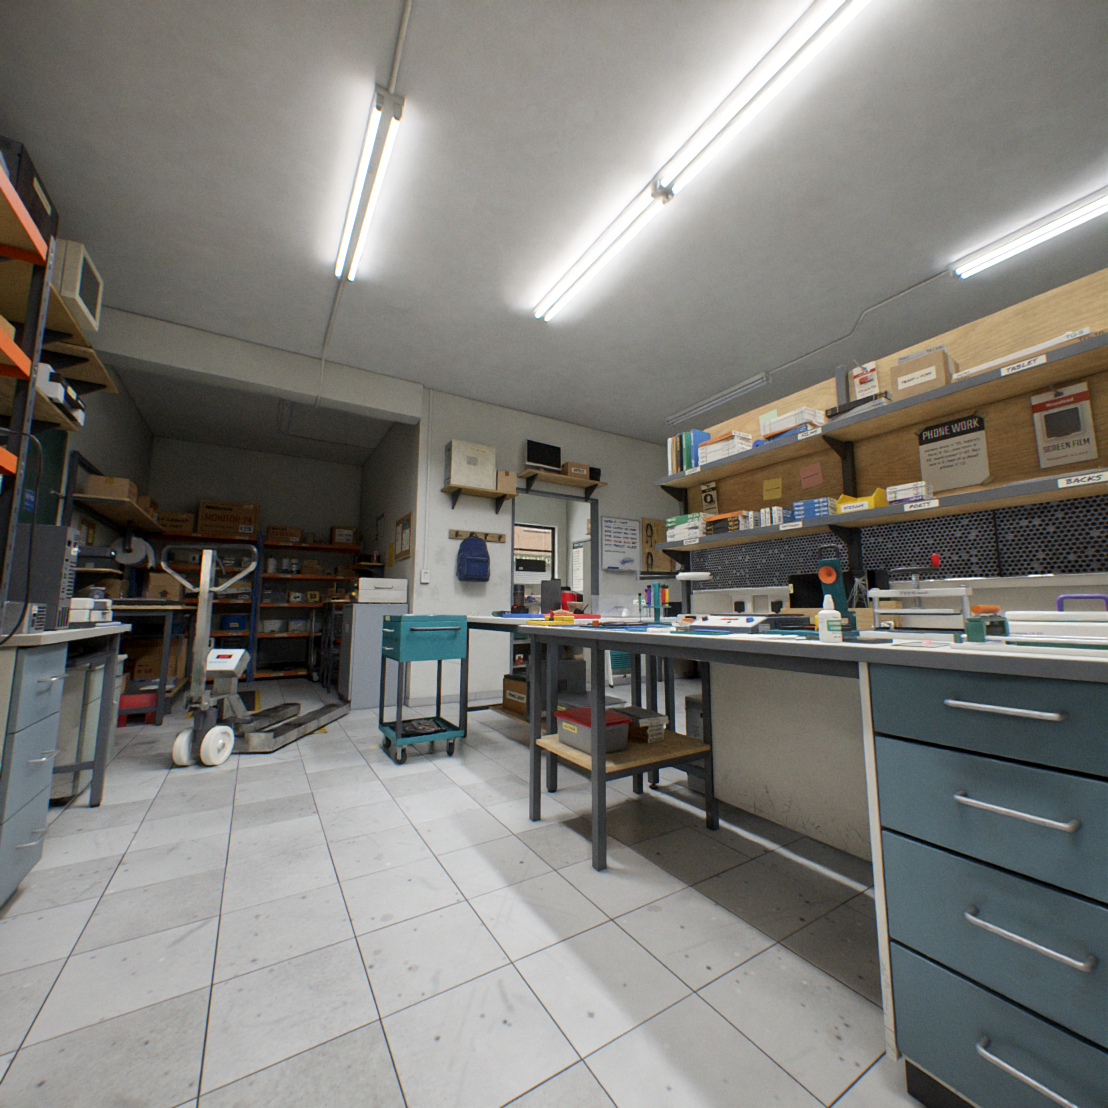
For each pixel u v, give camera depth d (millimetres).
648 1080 871
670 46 1810
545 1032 970
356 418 5323
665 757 1766
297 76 1910
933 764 813
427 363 4136
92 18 1722
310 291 3200
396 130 2052
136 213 2569
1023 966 705
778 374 4336
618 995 1063
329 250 2835
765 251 2846
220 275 3046
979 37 1782
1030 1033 694
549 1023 991
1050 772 694
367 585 4258
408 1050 931
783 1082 867
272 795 2211
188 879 1522
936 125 2106
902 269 2998
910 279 3089
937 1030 785
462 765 2635
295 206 2526
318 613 6570
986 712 759
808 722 1575
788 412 1751
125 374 4324
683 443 1994
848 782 1459
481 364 4154
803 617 1411
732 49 1820
